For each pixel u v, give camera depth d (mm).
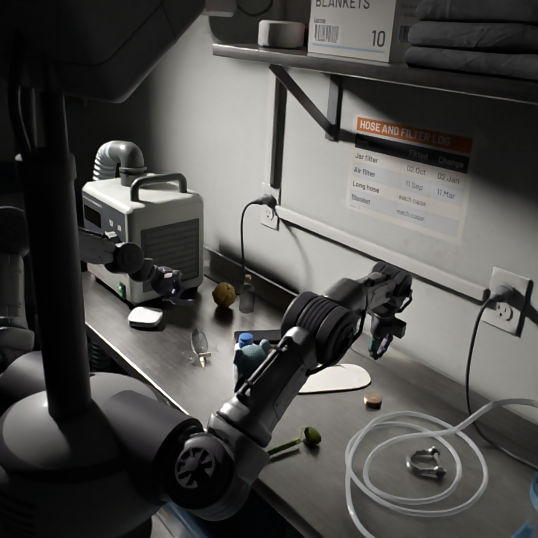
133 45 554
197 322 1451
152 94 1821
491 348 1114
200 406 1145
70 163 599
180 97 1709
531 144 970
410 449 1065
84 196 1536
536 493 822
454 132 1070
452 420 1150
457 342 1170
